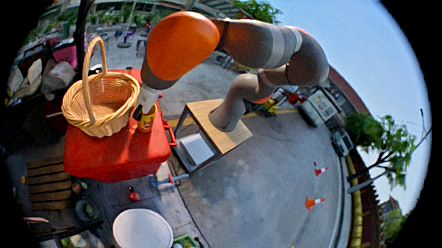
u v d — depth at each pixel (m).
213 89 2.732
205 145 1.389
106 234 0.355
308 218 1.668
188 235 0.598
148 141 0.444
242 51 0.215
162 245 0.344
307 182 2.396
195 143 1.342
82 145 0.276
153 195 0.741
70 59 0.302
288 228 1.355
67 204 0.275
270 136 2.685
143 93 0.265
